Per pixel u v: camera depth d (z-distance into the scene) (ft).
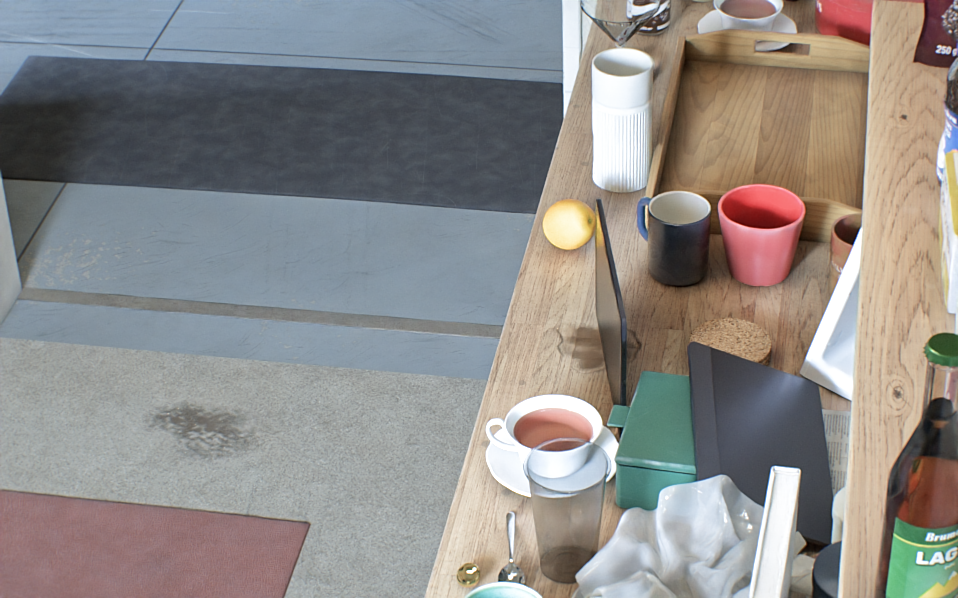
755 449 7.558
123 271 14.209
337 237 14.470
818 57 10.105
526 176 15.010
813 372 8.139
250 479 12.382
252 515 12.116
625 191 9.326
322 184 15.002
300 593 11.567
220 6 17.380
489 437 7.764
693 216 8.774
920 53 6.891
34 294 13.998
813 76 10.086
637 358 8.332
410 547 11.858
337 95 16.042
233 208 14.813
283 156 15.335
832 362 8.124
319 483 12.337
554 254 8.947
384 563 11.753
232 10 17.312
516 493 7.684
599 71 9.039
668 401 7.714
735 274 8.728
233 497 12.252
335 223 14.614
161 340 13.546
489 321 13.615
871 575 4.899
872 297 5.821
